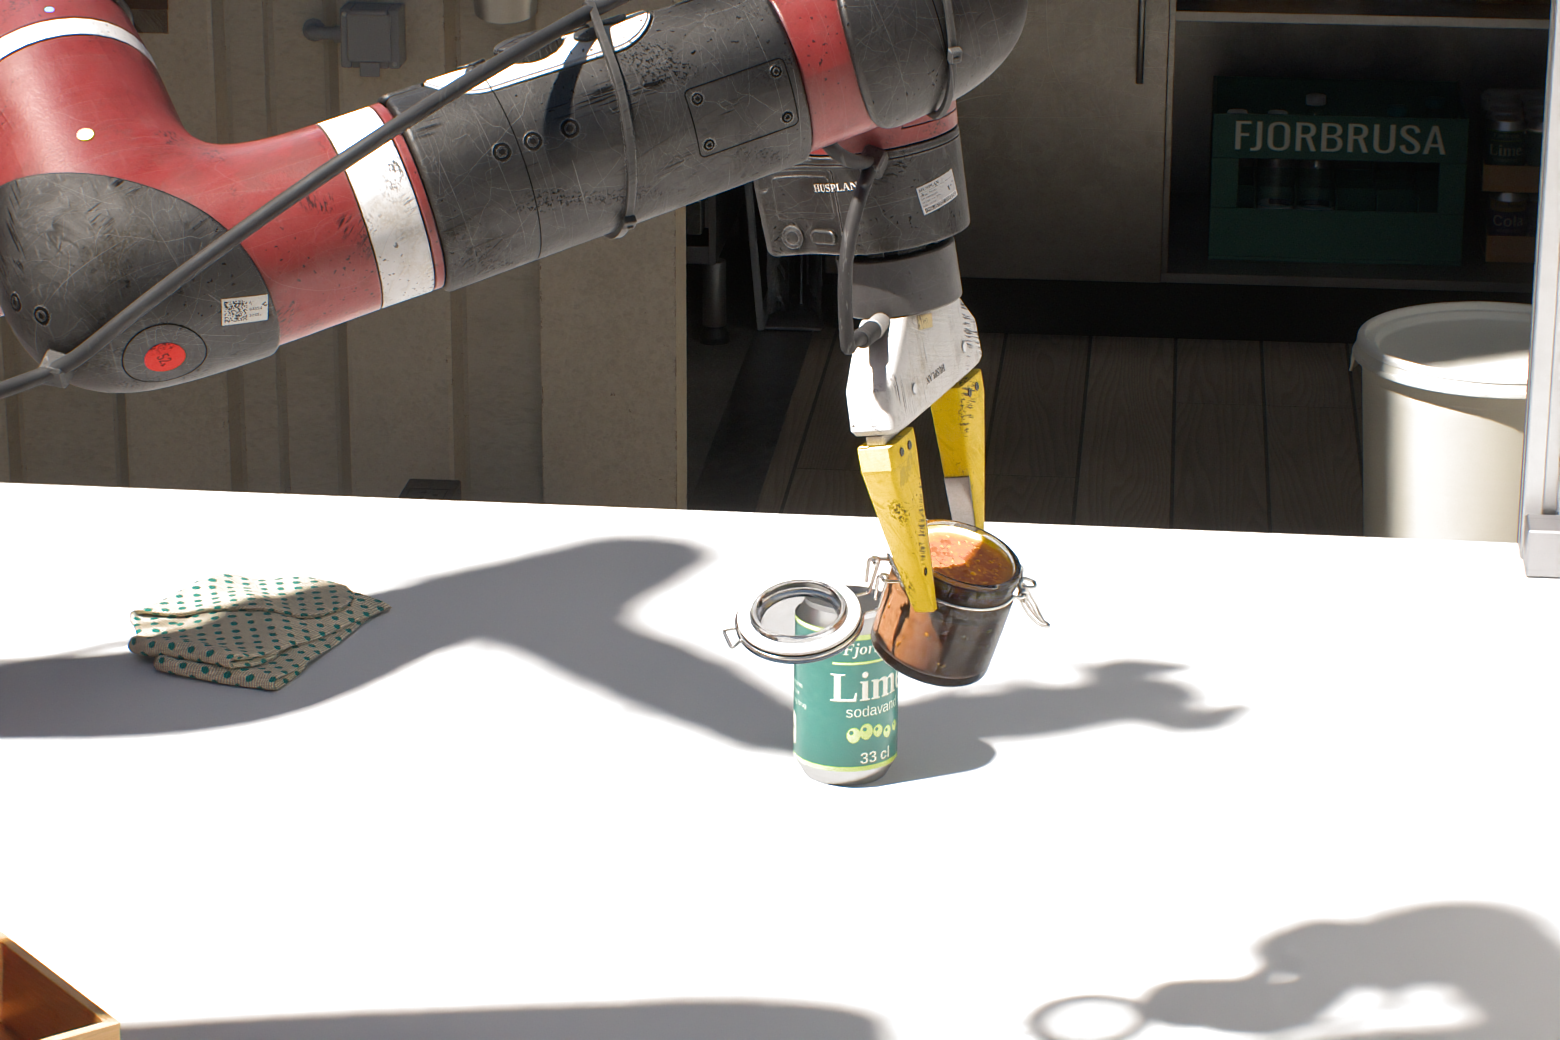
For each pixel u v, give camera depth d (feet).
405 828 8.302
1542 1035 7.412
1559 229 9.632
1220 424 21.057
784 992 7.573
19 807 8.400
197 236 5.901
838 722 8.456
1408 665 9.209
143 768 8.603
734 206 23.100
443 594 9.637
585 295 16.147
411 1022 7.447
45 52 6.102
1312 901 7.973
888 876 8.081
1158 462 20.448
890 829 8.306
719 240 22.386
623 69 6.072
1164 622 9.471
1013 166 22.118
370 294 6.032
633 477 16.369
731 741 8.759
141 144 5.997
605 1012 7.490
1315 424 21.063
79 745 8.724
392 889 8.013
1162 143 22.000
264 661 9.132
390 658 9.230
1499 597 9.642
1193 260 22.547
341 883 8.039
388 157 5.987
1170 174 22.119
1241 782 8.550
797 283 23.600
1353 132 22.257
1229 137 22.331
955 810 8.401
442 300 16.224
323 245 5.955
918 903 7.958
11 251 5.948
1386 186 22.813
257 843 8.226
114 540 10.000
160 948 7.748
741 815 8.372
